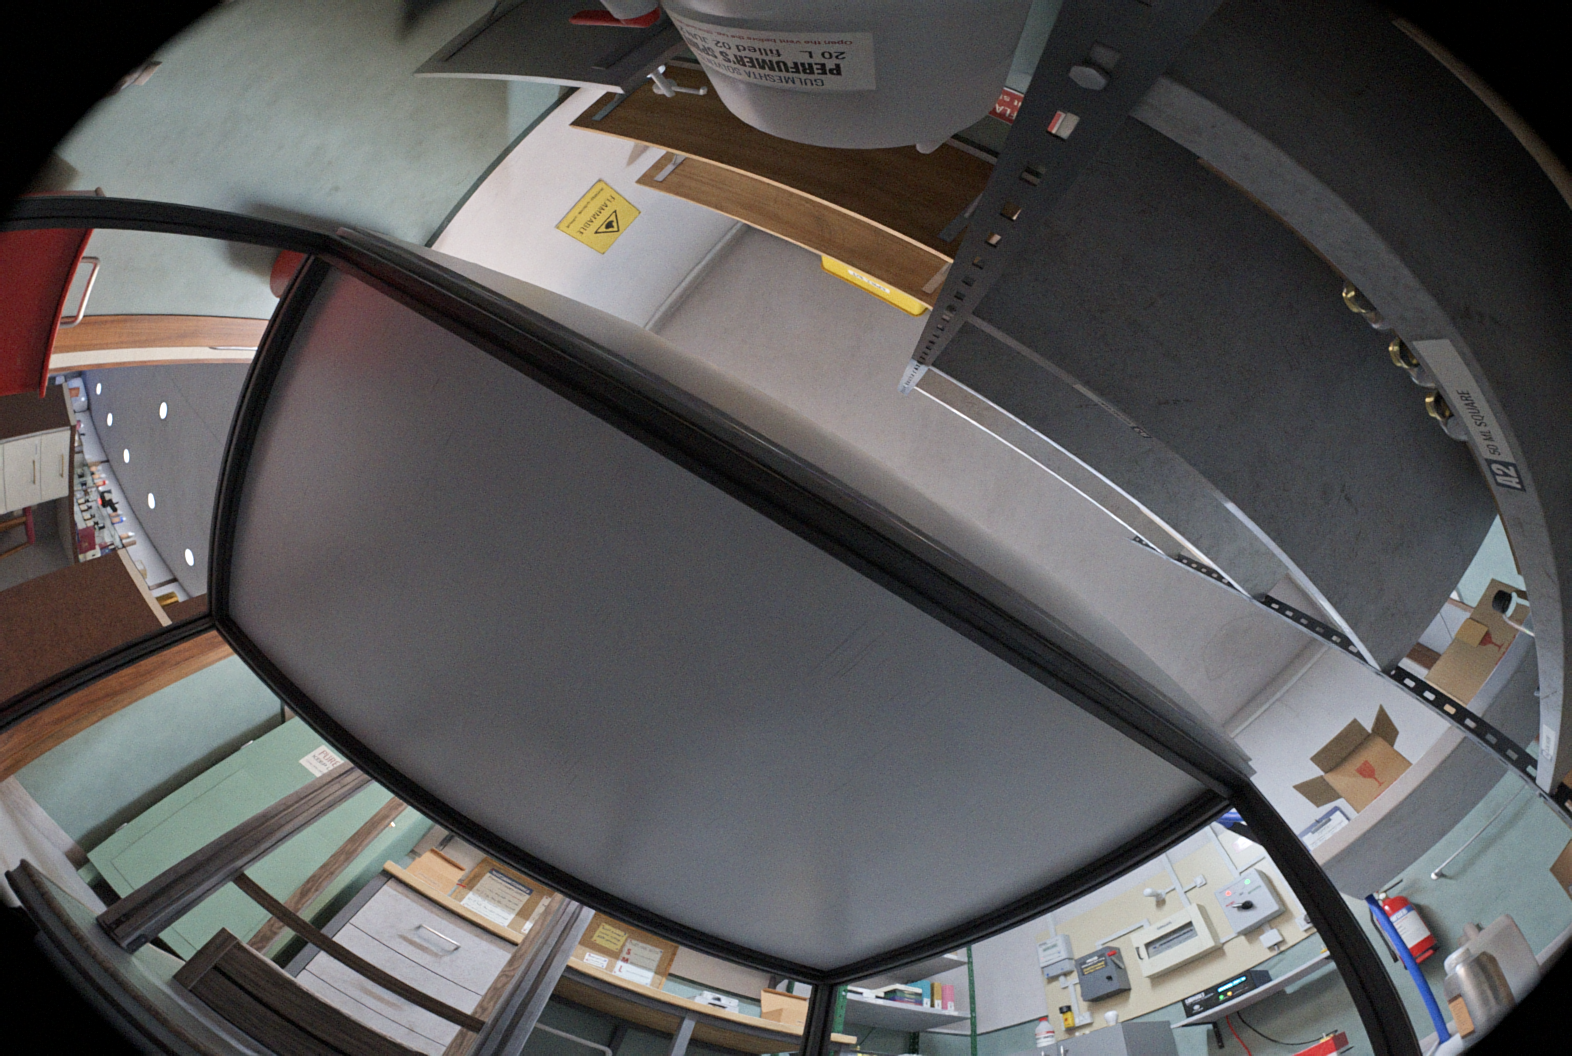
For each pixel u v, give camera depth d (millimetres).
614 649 438
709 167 1029
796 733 443
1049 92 103
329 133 346
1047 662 371
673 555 404
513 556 423
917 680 413
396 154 504
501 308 356
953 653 402
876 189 719
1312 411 418
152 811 594
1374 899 423
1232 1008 803
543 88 582
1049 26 248
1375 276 89
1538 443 72
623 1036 1111
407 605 459
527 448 391
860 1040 1482
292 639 515
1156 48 54
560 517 406
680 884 546
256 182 319
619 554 410
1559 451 68
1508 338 64
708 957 1731
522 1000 379
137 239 197
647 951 1622
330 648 504
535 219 976
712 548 399
